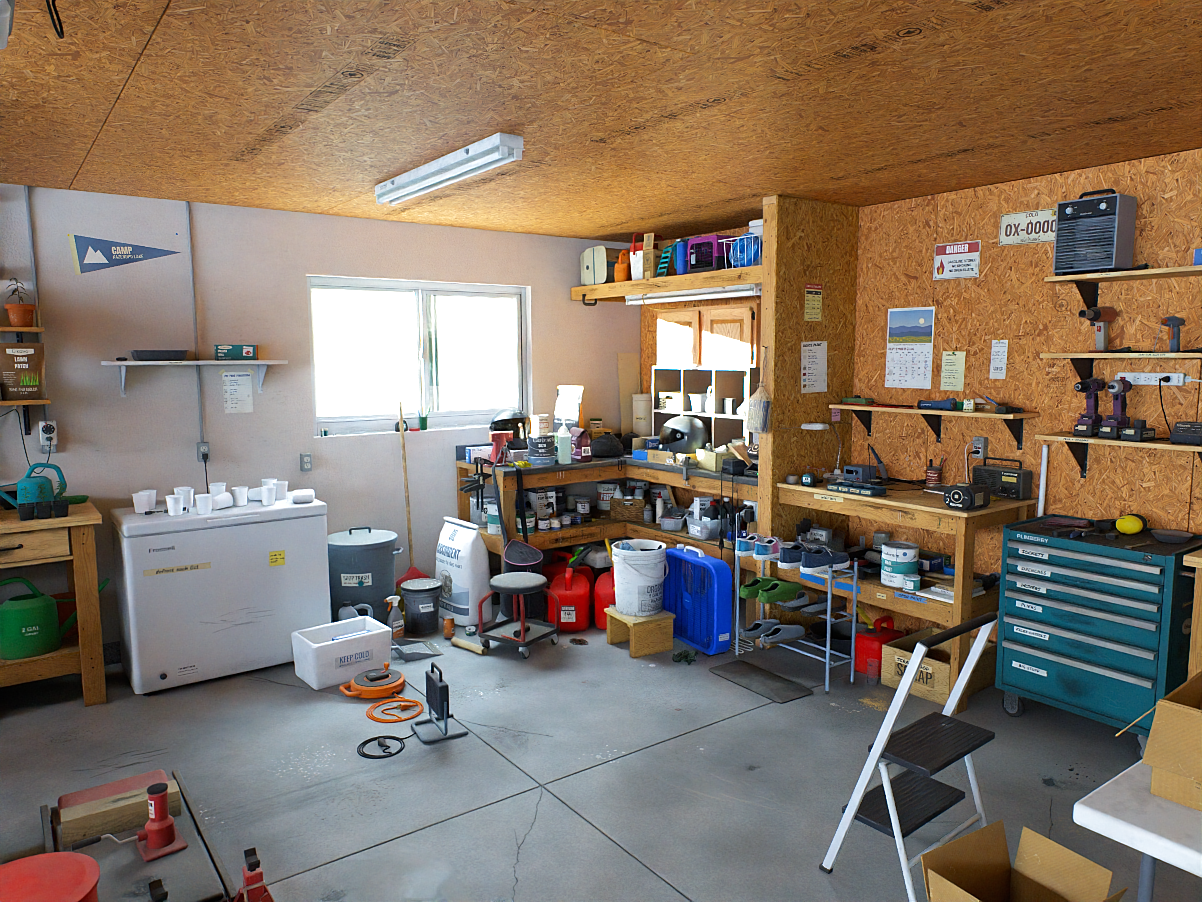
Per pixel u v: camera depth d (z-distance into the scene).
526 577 4.645
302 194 4.294
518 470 5.105
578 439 5.411
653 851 2.770
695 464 5.140
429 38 2.182
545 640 4.803
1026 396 4.054
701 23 2.090
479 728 3.681
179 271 4.491
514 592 4.490
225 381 4.674
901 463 4.634
